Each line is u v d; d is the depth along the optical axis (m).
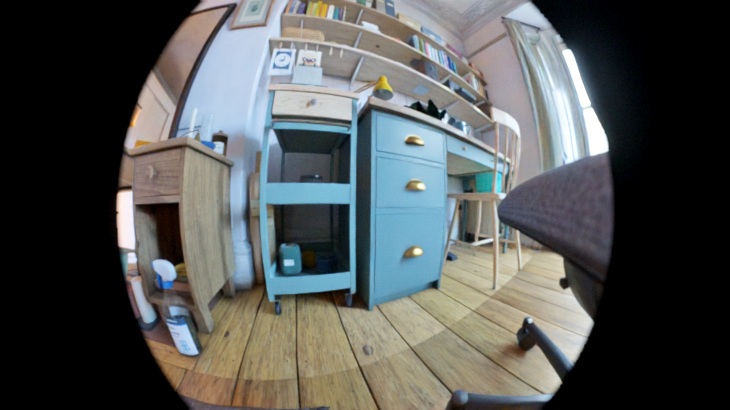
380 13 0.891
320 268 0.678
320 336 0.442
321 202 0.536
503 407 0.105
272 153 0.935
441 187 0.696
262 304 0.552
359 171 0.681
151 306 0.203
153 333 0.160
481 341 0.358
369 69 0.974
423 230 0.666
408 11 1.272
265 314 0.497
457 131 0.699
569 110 0.768
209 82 0.486
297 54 0.765
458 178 1.471
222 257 0.480
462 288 0.705
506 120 0.611
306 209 1.046
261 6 0.489
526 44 0.818
